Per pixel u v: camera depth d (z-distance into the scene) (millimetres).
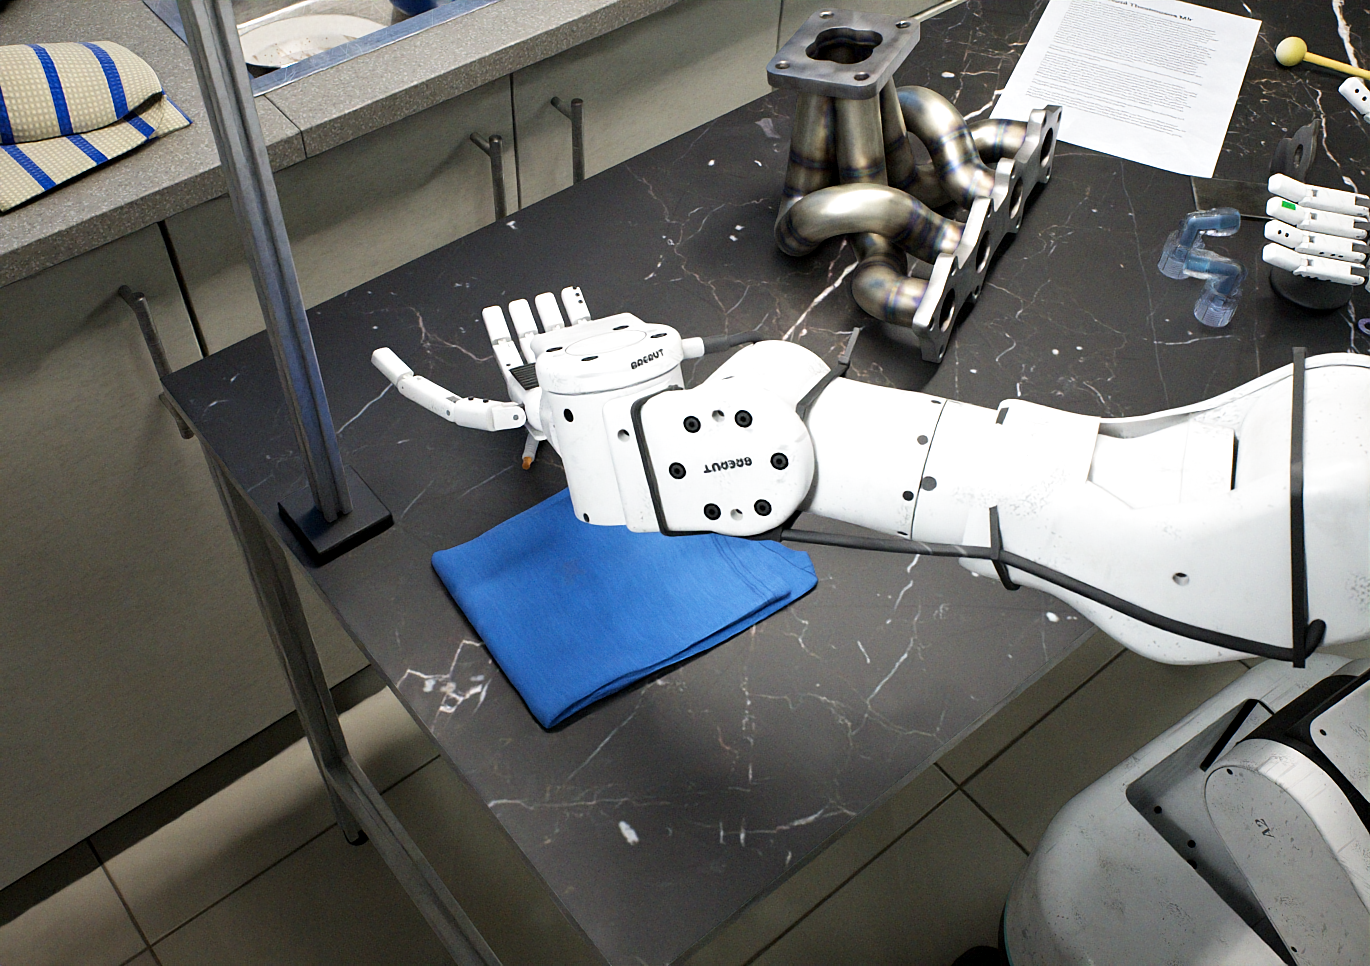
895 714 858
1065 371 1060
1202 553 592
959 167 1119
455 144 1240
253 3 1481
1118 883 1242
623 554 917
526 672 853
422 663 874
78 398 1145
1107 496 622
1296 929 1173
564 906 775
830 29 1079
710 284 1115
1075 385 1050
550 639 874
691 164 1217
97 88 1067
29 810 1450
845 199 1049
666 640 879
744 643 890
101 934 1570
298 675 1329
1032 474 637
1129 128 1268
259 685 1579
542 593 893
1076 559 638
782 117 1267
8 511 1173
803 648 889
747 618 898
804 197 1074
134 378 1170
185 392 1023
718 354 1063
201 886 1610
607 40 1282
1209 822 1457
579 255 1134
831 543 680
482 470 980
